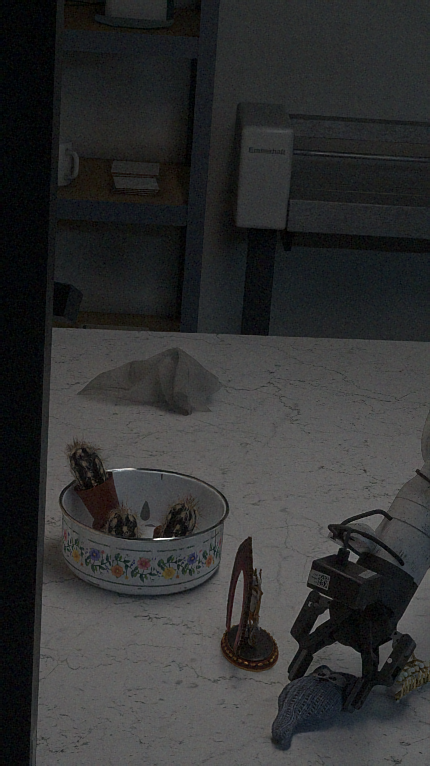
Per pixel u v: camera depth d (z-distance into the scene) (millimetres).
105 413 2713
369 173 4080
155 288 4163
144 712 1891
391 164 4074
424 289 4187
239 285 4167
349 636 1933
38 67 1095
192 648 2031
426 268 4168
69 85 3983
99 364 2921
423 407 2836
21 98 1102
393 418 2779
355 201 3614
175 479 2292
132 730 1855
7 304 1151
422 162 3778
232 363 2972
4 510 1204
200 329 4204
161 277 4154
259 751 1833
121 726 1861
